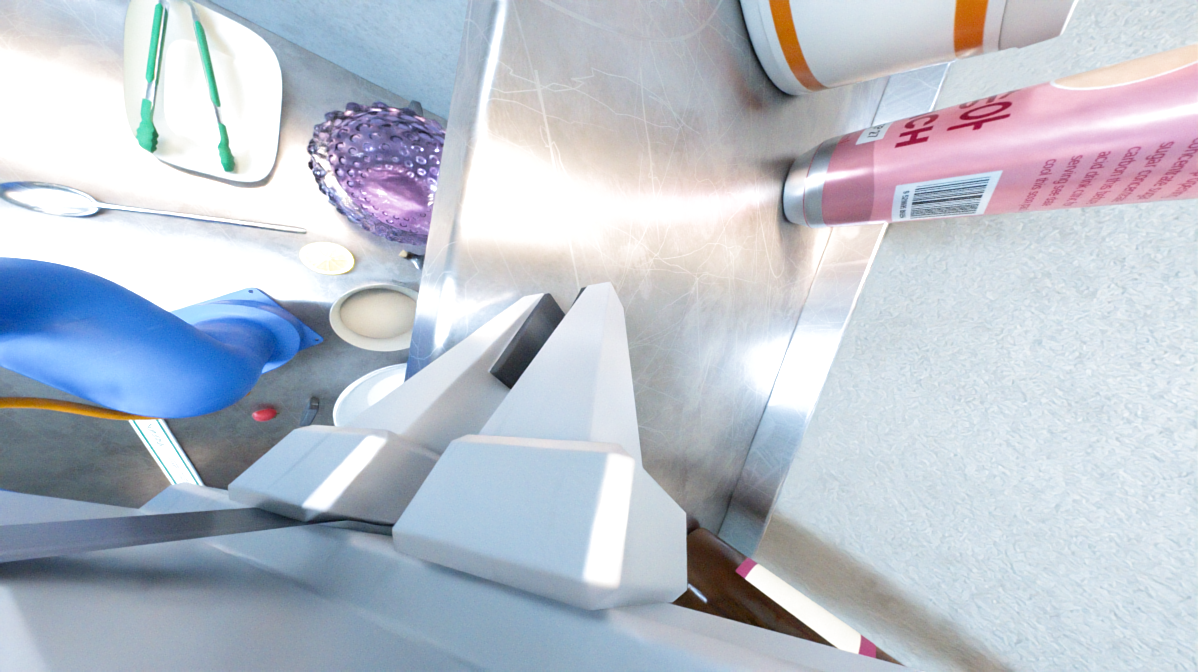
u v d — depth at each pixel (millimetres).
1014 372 175
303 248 436
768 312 200
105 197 331
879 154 127
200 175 366
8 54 280
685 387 155
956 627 183
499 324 64
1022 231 178
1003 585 172
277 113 376
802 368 242
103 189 329
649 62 85
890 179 127
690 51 93
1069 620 156
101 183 327
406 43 404
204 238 382
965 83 199
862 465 220
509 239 74
